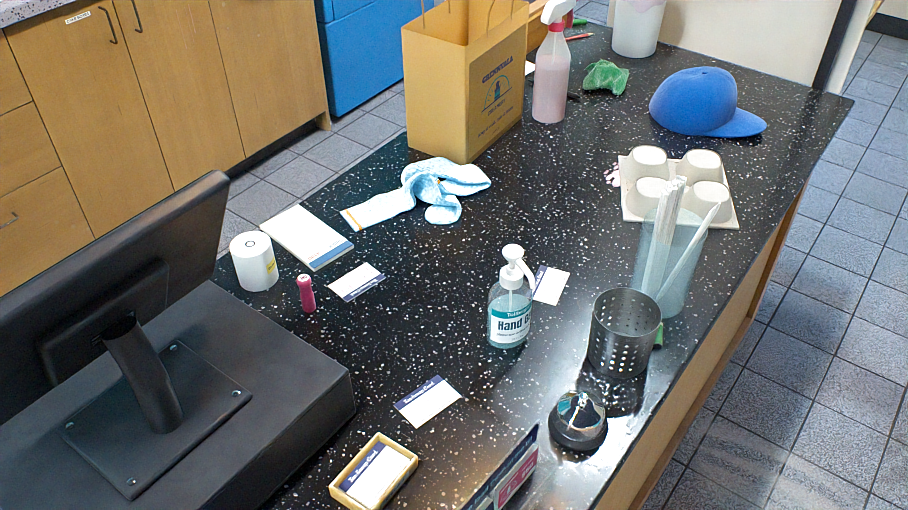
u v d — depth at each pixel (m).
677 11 1.939
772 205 1.405
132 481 0.838
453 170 1.468
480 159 1.524
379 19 3.033
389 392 1.078
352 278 1.257
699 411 1.984
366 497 0.933
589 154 1.536
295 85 2.772
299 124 2.878
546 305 1.209
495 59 1.430
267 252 1.201
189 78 2.367
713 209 1.031
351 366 1.114
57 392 0.950
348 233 1.348
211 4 2.319
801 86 1.751
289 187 2.755
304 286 1.154
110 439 0.883
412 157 1.530
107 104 2.165
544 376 1.098
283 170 2.837
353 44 2.966
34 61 1.936
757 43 1.855
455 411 1.052
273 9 2.533
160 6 2.175
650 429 1.457
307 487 0.962
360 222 1.361
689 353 1.130
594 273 1.265
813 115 1.652
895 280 2.365
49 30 1.935
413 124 1.511
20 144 1.997
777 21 1.794
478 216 1.383
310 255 1.290
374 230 1.354
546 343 1.147
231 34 2.431
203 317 1.050
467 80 1.369
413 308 1.205
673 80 1.603
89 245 0.721
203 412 0.913
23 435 0.900
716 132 1.578
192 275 0.938
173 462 0.864
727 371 2.089
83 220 2.260
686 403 1.809
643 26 1.796
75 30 1.993
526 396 1.071
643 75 1.791
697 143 1.566
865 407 1.991
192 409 0.917
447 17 1.501
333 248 1.304
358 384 1.089
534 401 1.064
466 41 1.601
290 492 0.957
